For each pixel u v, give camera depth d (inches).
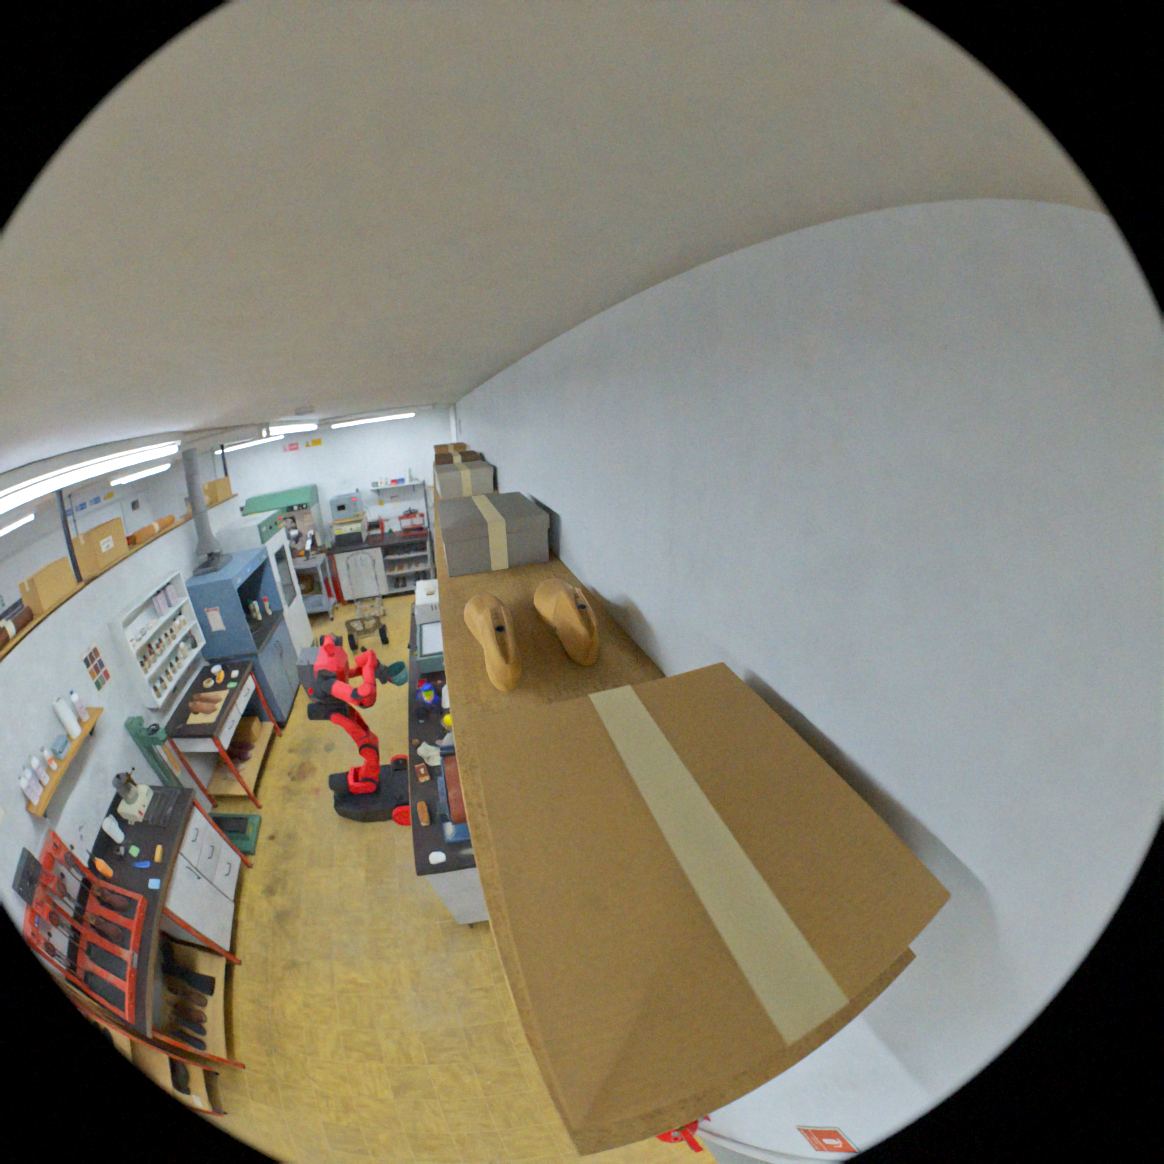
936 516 6.73
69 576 41.91
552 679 21.67
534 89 3.51
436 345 29.49
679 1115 2.62
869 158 3.39
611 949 5.61
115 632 58.61
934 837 6.02
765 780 9.35
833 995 3.31
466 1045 38.44
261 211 5.22
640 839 8.21
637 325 18.46
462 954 60.47
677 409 16.87
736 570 14.89
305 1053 24.82
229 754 97.17
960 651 6.23
